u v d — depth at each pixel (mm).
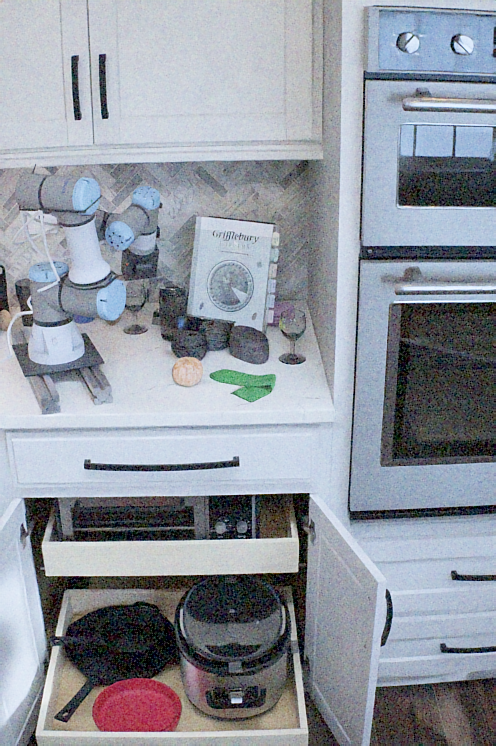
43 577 2418
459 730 2229
